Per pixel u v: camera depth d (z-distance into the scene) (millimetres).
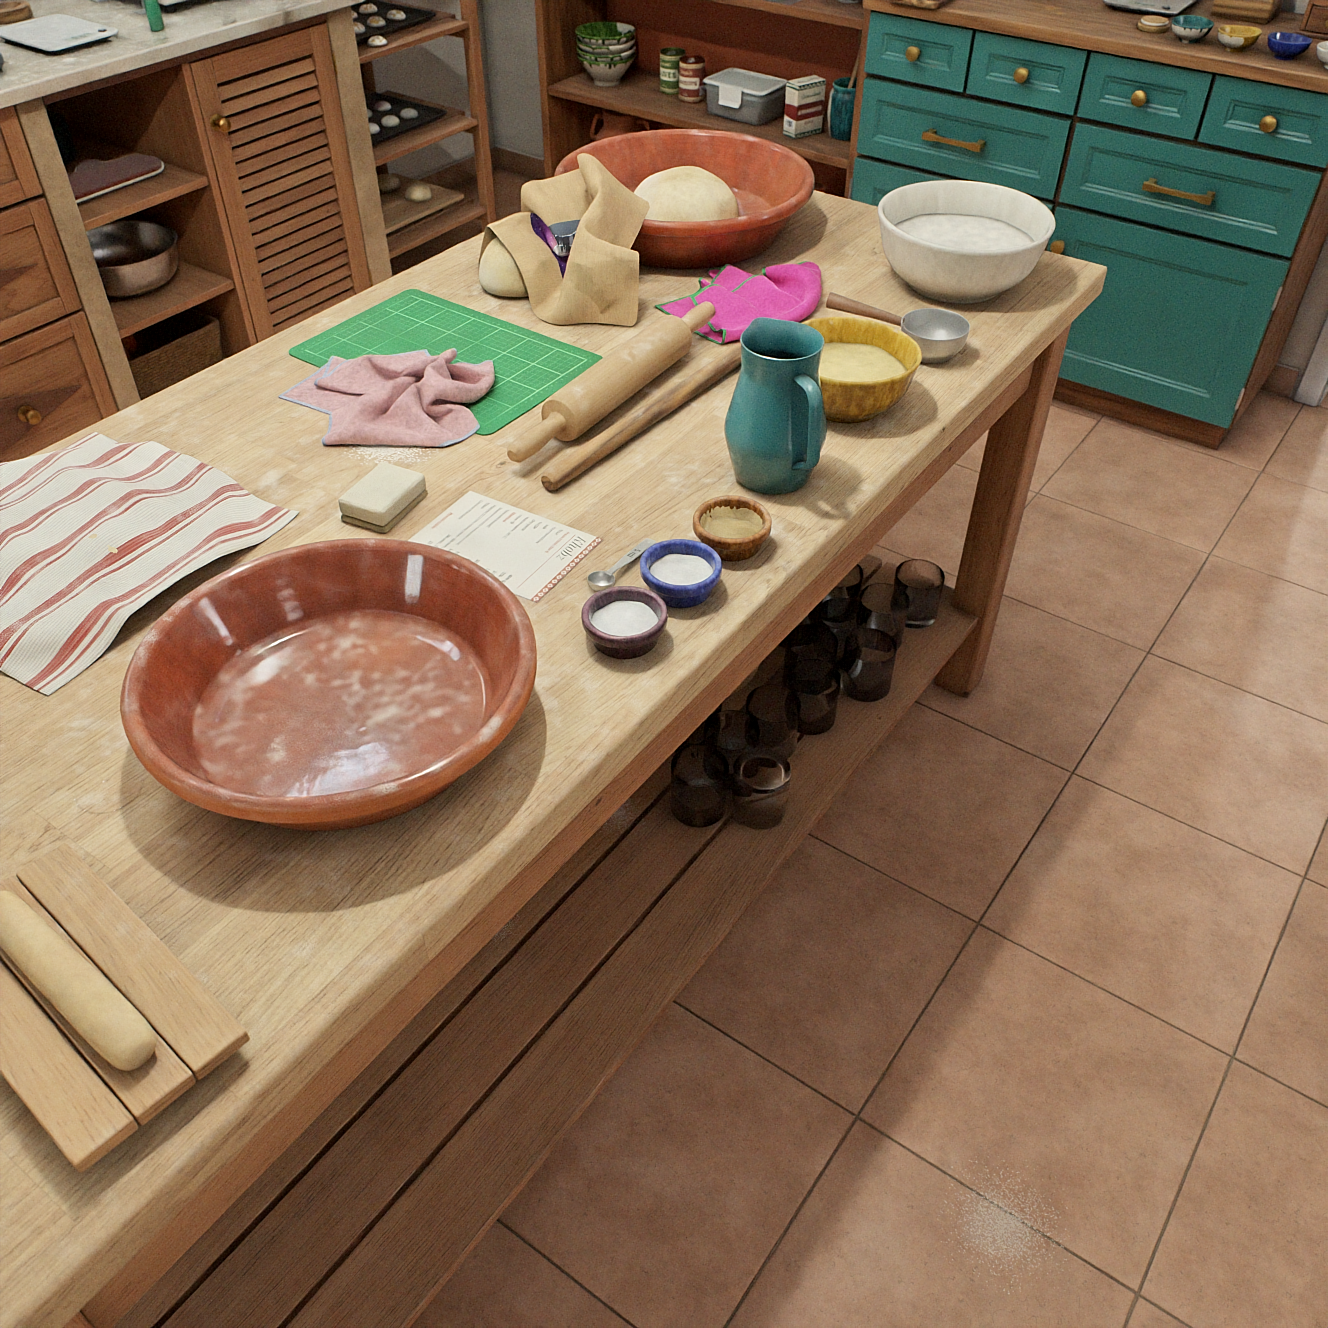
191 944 918
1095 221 2790
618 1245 1569
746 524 1289
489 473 1394
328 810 918
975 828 2090
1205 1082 1741
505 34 4015
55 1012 841
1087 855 2047
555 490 1369
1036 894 1986
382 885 960
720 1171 1642
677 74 3555
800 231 1903
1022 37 2650
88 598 1179
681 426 1472
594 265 1623
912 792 2150
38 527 1237
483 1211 1403
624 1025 1582
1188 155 2598
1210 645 2446
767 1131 1684
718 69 3614
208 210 2827
